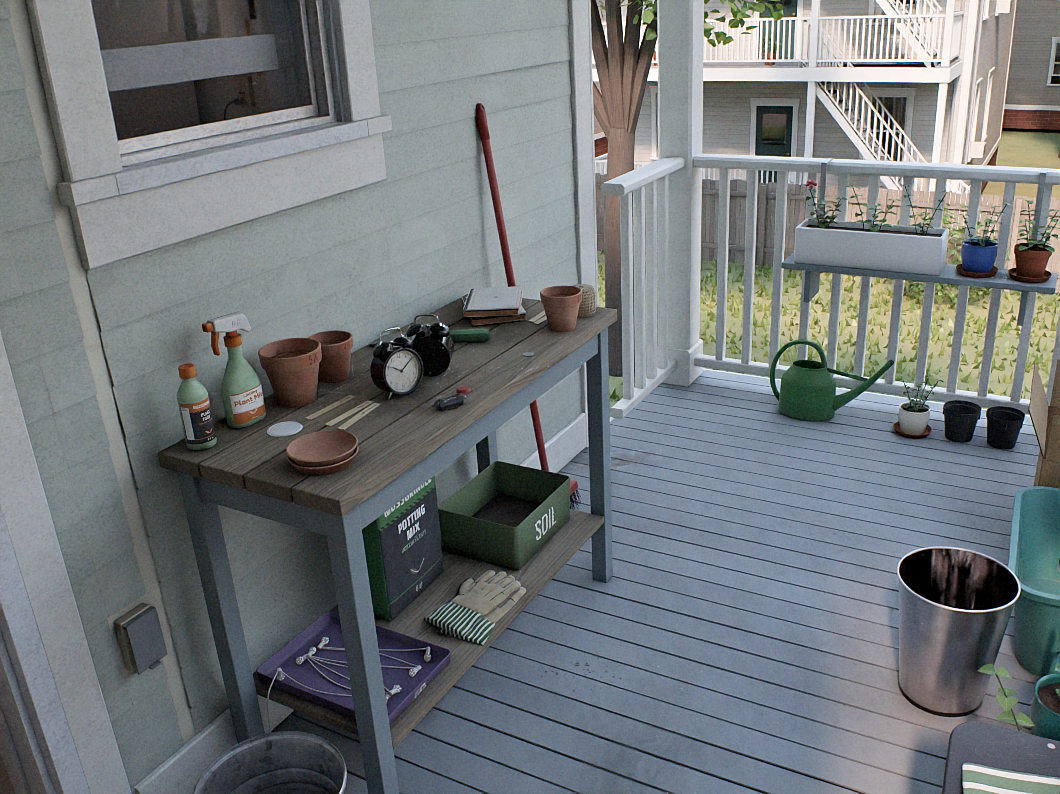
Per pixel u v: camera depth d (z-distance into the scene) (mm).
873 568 2721
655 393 3978
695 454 3442
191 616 1966
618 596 2661
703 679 2320
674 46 3543
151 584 1863
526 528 2398
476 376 2068
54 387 1609
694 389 3997
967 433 3399
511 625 2560
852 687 2263
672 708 2231
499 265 2834
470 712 2253
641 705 2247
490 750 2135
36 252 1545
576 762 2088
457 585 2360
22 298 1539
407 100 2336
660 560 2816
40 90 1511
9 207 1490
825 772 2021
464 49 2512
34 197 1526
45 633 1640
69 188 1546
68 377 1631
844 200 3494
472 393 1981
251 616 2125
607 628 2528
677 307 3926
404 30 2280
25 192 1511
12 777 1853
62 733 1691
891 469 3261
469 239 2673
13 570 1563
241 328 1836
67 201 1561
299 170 2025
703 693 2274
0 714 1750
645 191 3550
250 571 2093
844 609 2548
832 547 2832
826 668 2332
